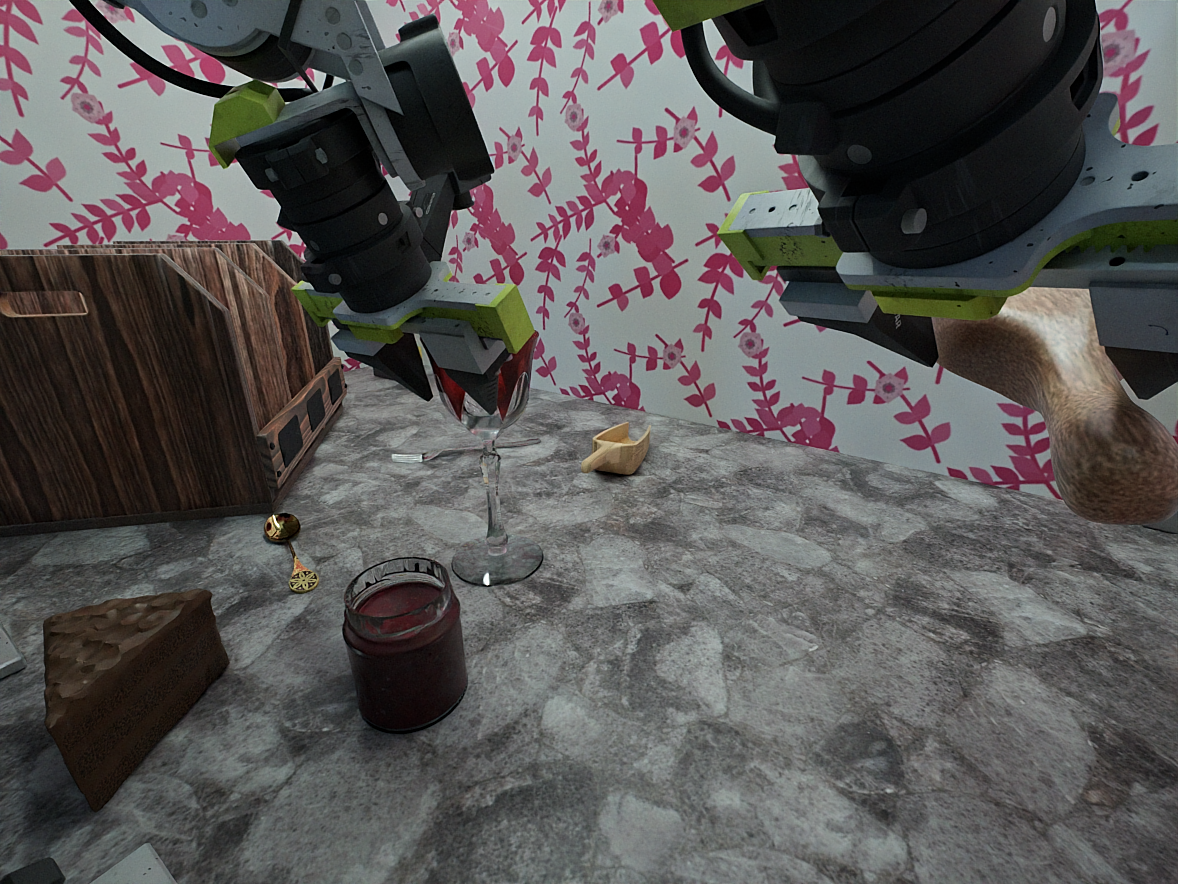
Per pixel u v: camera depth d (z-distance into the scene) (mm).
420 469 676
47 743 323
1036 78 119
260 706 348
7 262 453
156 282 479
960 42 110
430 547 516
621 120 751
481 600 444
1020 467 616
